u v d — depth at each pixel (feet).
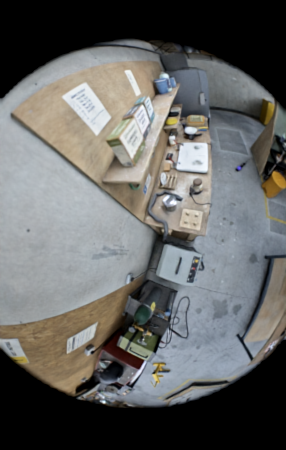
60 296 1.149
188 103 3.297
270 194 3.462
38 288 0.863
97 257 1.772
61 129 0.721
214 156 5.759
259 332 1.543
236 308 3.153
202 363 2.402
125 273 2.969
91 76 0.557
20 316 0.559
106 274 2.111
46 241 0.954
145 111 1.222
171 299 3.479
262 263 3.229
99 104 0.928
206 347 2.890
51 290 1.025
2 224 0.520
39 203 0.824
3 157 0.385
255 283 3.120
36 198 0.786
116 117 1.273
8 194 0.533
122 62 0.637
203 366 2.241
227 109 6.073
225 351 2.255
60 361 0.831
